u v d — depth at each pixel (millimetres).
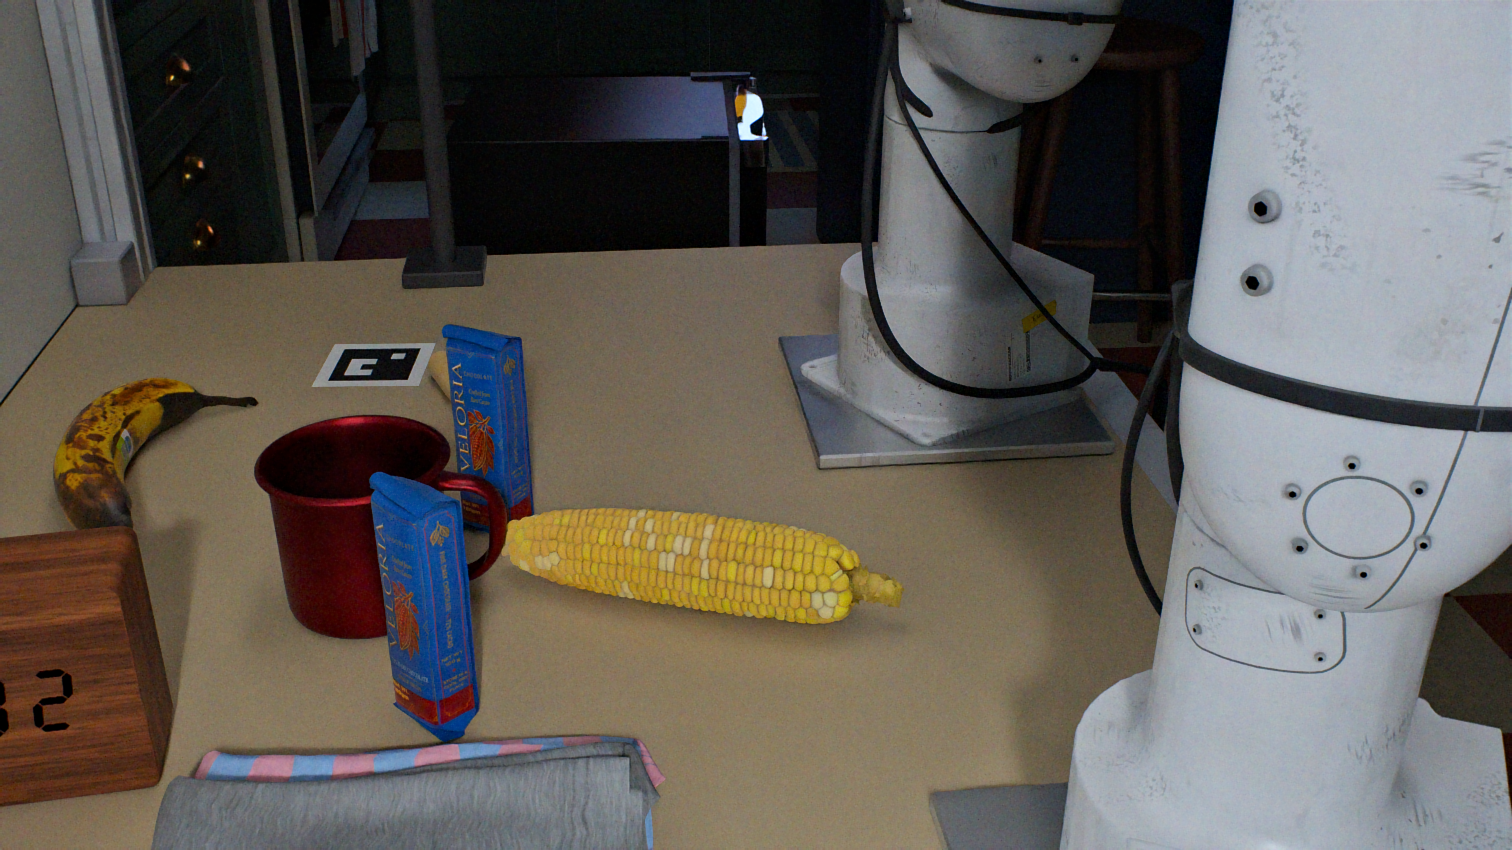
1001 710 651
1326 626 415
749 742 630
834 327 1039
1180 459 464
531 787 569
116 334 1022
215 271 1133
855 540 780
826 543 693
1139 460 869
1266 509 311
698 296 1091
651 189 2404
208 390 941
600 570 708
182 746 625
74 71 1040
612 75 4584
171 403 874
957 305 853
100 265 1055
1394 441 289
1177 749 462
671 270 1139
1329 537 306
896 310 854
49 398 930
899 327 858
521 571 751
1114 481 840
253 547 770
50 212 1024
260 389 943
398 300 1081
